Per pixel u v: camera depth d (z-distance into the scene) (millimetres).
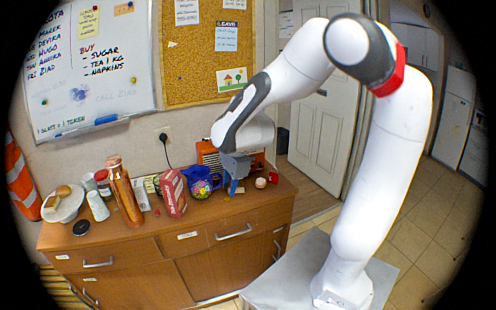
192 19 799
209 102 1007
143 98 871
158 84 887
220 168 955
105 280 728
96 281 709
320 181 2315
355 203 344
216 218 796
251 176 1017
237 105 487
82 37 611
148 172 1042
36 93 589
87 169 881
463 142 2087
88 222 685
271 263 1204
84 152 843
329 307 487
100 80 743
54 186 810
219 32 876
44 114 652
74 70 660
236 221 849
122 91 813
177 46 832
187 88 938
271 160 1326
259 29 957
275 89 426
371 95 1522
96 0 559
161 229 714
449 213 1637
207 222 790
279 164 2773
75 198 705
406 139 267
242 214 845
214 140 562
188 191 916
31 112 605
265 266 1193
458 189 1976
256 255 1095
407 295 1005
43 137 687
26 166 616
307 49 356
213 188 883
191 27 816
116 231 678
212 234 828
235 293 1190
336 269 453
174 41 816
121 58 747
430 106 241
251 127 566
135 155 976
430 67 2643
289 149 2737
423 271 1140
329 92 1901
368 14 1242
